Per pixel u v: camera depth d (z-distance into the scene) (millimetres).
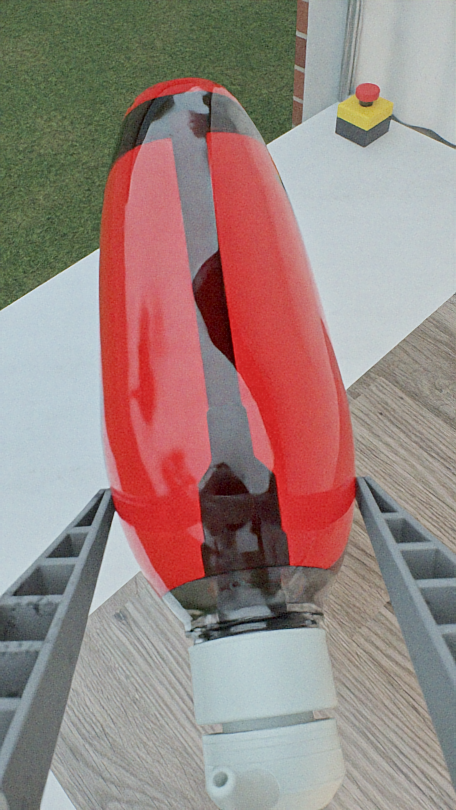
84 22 3189
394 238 854
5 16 3309
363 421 685
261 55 2850
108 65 2895
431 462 650
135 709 532
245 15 3106
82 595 128
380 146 981
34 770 93
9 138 2586
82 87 2791
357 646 549
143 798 493
